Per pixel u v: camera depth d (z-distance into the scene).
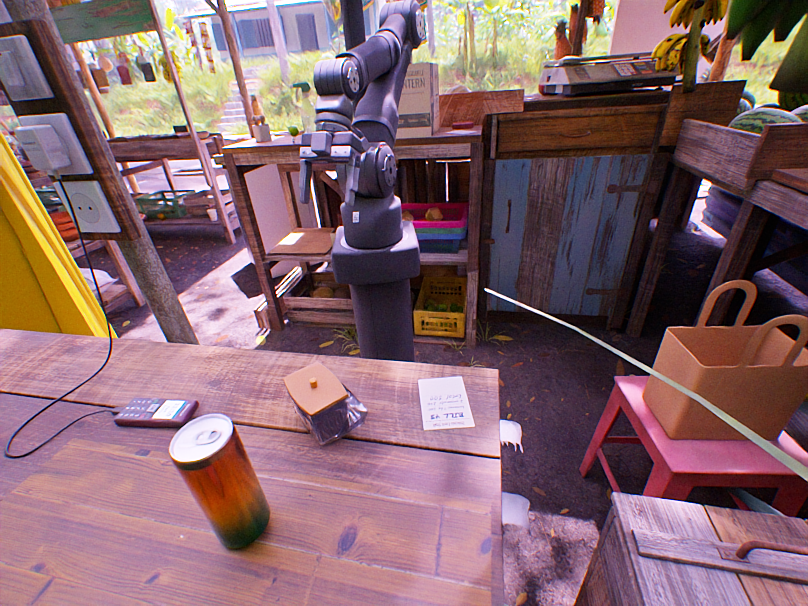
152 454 0.509
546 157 1.584
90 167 0.570
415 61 12.540
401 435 0.507
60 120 0.533
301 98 13.273
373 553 0.381
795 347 0.707
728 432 0.832
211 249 3.397
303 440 0.511
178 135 3.049
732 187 1.139
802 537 0.543
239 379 0.631
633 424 0.955
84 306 1.642
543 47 11.935
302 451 0.496
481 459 0.466
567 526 1.124
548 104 1.503
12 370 0.701
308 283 2.368
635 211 1.600
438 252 1.809
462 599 0.342
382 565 0.371
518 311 1.966
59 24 2.744
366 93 0.880
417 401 0.558
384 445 0.495
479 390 0.568
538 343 1.886
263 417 0.553
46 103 0.534
